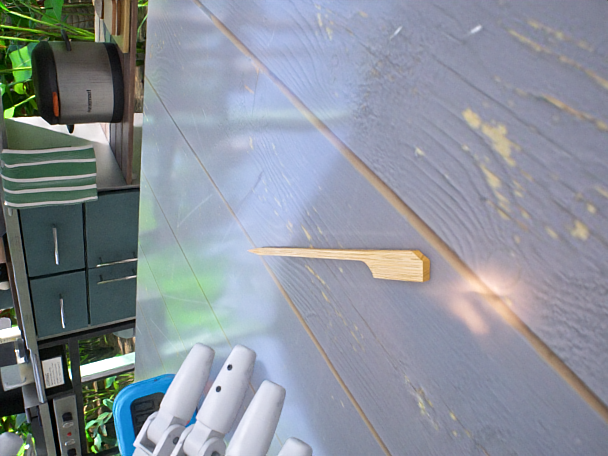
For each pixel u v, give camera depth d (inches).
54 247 71.19
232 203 12.66
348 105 8.11
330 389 9.93
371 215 8.03
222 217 13.36
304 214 9.77
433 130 6.66
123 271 80.52
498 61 5.66
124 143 69.22
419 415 7.75
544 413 5.83
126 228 75.37
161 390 17.44
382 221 7.82
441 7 6.23
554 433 5.75
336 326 9.40
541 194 5.46
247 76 10.95
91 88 63.07
